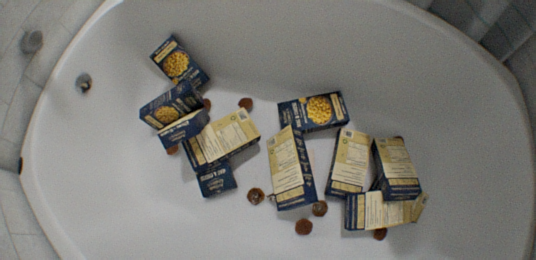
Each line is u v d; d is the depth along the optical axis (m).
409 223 0.472
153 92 0.630
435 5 0.368
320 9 0.366
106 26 0.380
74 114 0.356
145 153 0.568
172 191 0.527
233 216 0.505
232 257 0.378
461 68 0.322
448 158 0.484
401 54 0.393
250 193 0.519
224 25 0.477
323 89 0.603
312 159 0.501
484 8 0.208
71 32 0.306
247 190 0.535
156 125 0.567
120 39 0.449
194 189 0.533
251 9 0.411
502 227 0.195
